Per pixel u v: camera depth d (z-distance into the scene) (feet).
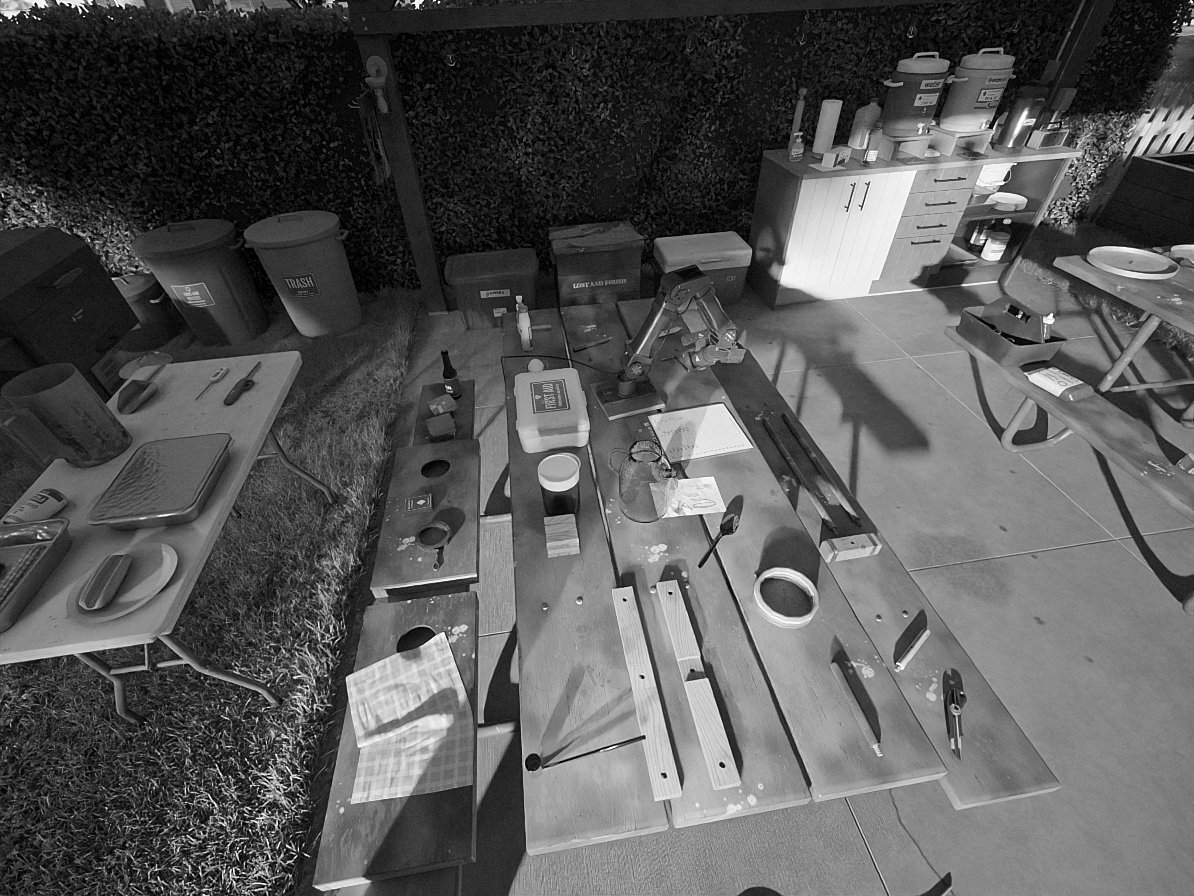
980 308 8.153
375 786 3.711
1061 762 5.103
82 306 7.197
